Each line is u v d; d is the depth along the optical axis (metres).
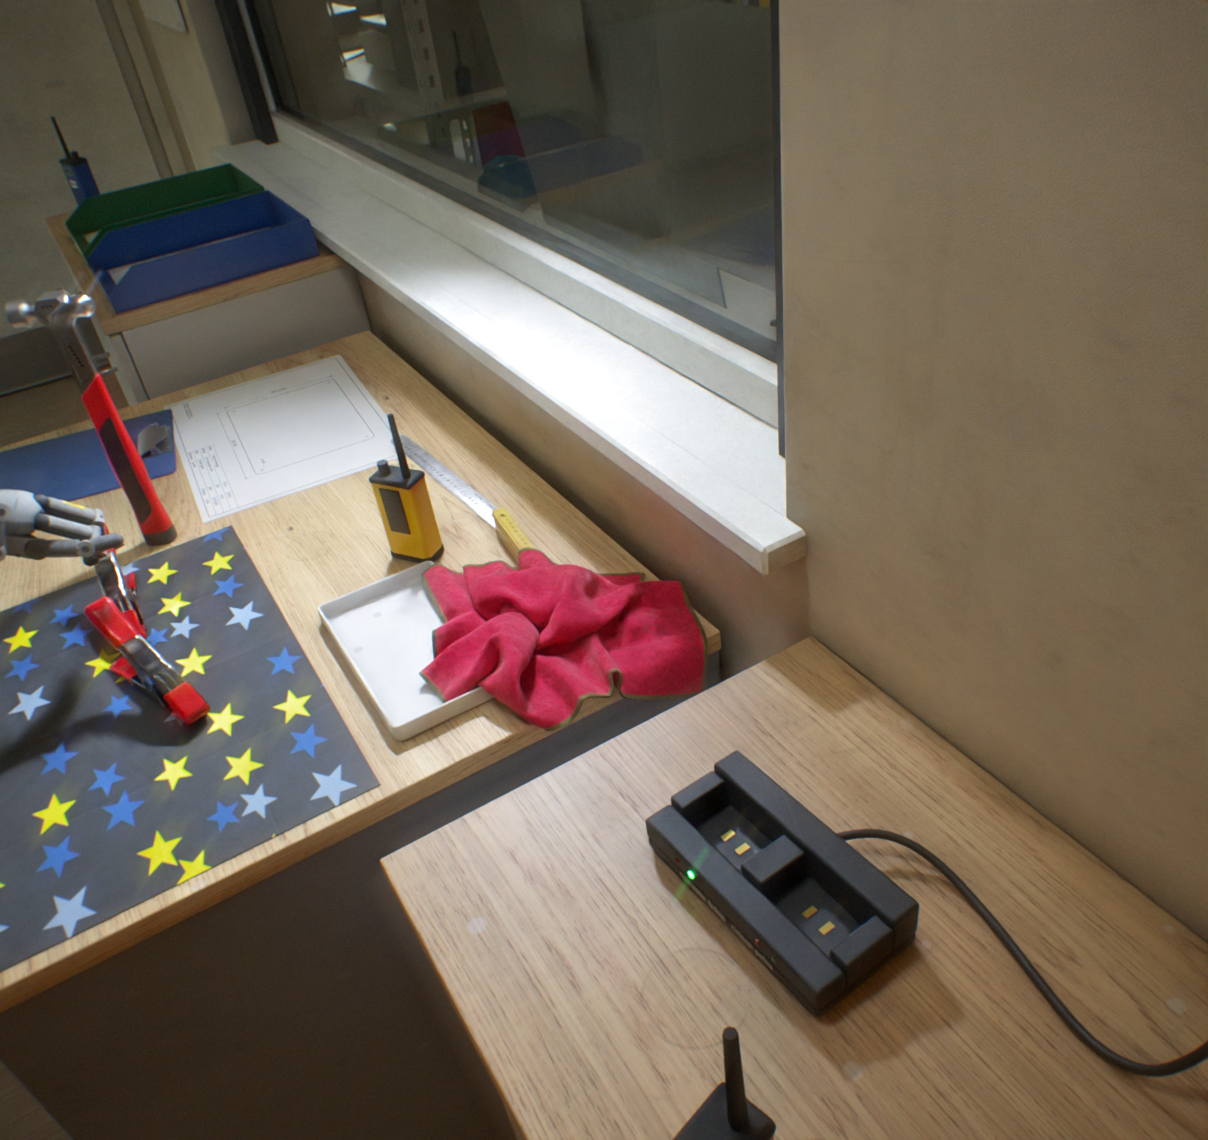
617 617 1.069
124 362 1.688
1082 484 0.606
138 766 0.998
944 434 0.690
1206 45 0.450
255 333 1.776
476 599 1.089
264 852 0.896
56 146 3.344
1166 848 0.665
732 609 1.066
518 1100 0.629
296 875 0.927
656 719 0.877
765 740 0.844
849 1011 0.652
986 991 0.653
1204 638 0.575
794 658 0.920
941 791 0.784
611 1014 0.667
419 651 1.089
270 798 0.945
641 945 0.705
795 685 0.892
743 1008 0.661
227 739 1.015
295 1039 1.030
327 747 0.991
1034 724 0.728
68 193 3.424
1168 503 0.560
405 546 1.217
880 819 0.769
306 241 1.760
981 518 0.691
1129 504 0.582
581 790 0.822
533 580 1.098
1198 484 0.540
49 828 0.945
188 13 2.169
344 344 1.790
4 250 3.413
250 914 0.921
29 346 3.588
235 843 0.906
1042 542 0.652
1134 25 0.474
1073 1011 0.637
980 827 0.753
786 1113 0.606
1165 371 0.530
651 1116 0.613
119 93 3.359
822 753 0.827
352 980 1.033
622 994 0.677
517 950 0.712
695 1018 0.659
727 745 0.844
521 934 0.722
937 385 0.677
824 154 0.682
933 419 0.693
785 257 0.761
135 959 0.876
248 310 1.751
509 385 1.375
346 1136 1.151
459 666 1.029
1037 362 0.599
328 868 0.944
